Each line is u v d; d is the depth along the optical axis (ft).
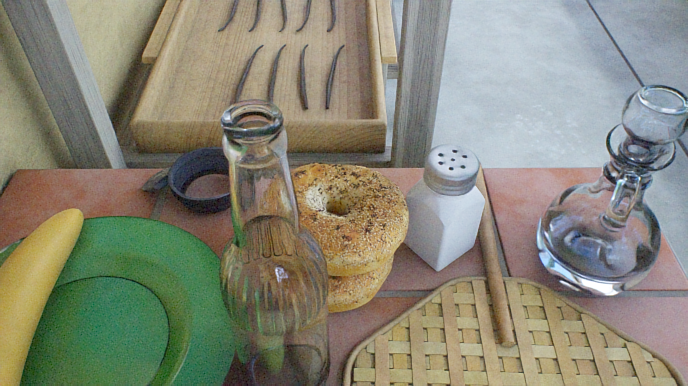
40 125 1.995
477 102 6.488
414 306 1.434
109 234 1.540
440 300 1.452
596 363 1.328
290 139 2.217
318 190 1.444
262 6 3.079
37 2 1.642
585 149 5.911
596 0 8.226
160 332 1.375
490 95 6.584
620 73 6.903
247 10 3.046
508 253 1.576
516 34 7.557
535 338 1.378
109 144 2.071
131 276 1.486
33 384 1.282
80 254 1.498
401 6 8.105
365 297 1.399
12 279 1.323
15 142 1.843
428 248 1.504
